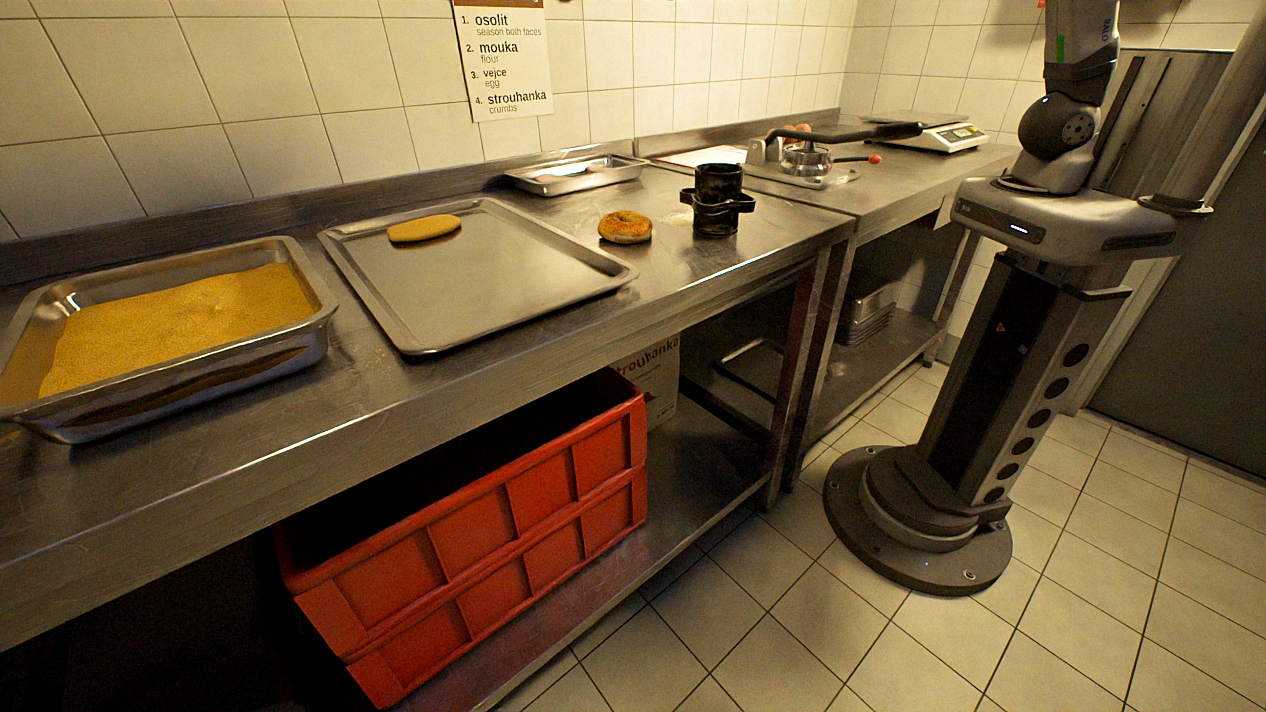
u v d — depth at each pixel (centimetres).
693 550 127.3
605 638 108.6
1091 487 143.1
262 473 39.4
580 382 109.0
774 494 132.6
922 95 170.4
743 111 160.1
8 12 61.1
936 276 189.0
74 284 54.4
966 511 118.1
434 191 103.3
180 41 72.5
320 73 85.2
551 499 86.3
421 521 67.5
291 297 57.7
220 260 62.5
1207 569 119.9
